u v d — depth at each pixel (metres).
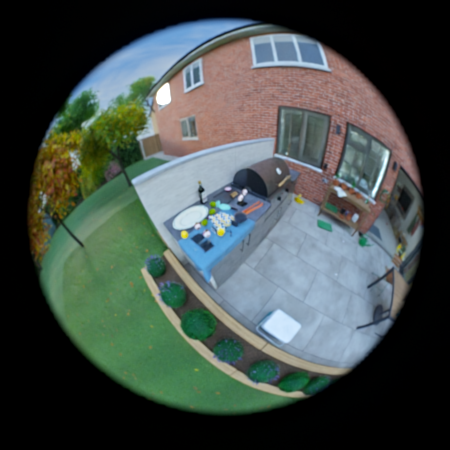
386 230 1.490
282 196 1.547
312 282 1.321
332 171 1.865
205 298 1.021
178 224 1.059
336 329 0.646
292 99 1.502
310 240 1.860
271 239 1.968
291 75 1.033
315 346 0.594
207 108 3.098
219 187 1.508
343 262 1.399
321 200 2.423
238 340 0.719
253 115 2.398
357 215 1.634
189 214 1.169
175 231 1.025
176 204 1.153
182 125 4.556
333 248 1.650
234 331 0.767
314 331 0.780
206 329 0.668
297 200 2.613
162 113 4.926
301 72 0.824
